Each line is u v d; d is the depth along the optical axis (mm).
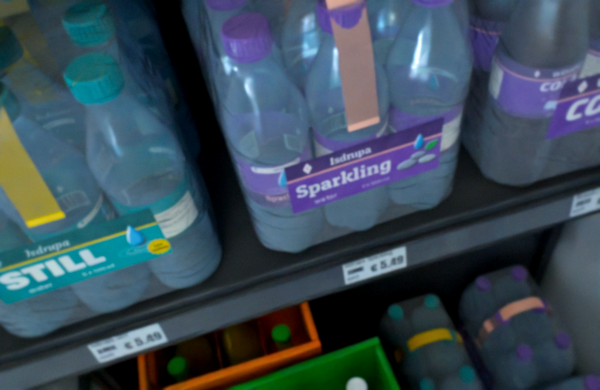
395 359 1281
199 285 499
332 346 1504
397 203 532
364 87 386
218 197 564
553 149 528
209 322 501
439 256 526
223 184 574
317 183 436
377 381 994
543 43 407
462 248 527
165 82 517
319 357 904
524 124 463
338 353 904
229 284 482
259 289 486
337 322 1409
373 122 406
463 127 564
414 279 1353
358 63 374
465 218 505
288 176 419
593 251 1238
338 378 964
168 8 673
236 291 487
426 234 502
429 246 513
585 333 1376
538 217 525
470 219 507
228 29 354
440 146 450
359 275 514
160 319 478
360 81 383
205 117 645
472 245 528
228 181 576
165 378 1039
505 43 430
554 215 530
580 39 408
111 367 972
